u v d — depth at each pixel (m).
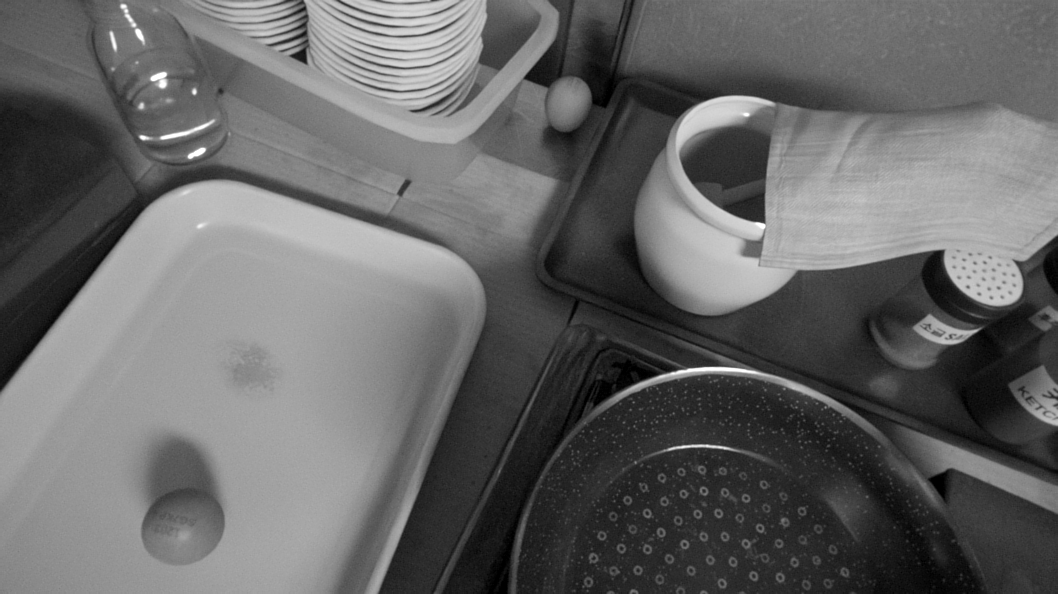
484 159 0.643
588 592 0.348
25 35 0.659
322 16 0.533
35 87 0.629
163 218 0.538
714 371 0.368
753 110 0.528
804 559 0.368
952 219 0.473
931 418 0.551
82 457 0.466
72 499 0.452
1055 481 0.522
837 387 0.552
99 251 0.512
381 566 0.419
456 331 0.542
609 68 0.671
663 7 0.872
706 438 0.392
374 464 0.484
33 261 0.461
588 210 0.621
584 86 0.638
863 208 0.458
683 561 0.361
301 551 0.451
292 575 0.443
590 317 0.571
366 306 0.546
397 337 0.535
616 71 0.714
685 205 0.488
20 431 0.458
